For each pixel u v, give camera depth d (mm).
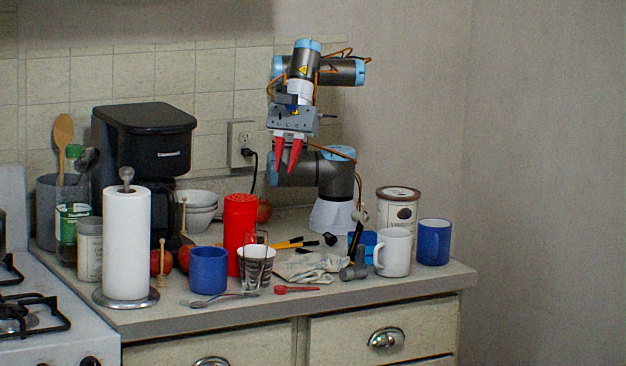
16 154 3260
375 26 3668
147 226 2882
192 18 3400
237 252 3038
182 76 3423
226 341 2964
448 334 3266
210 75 3461
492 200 3811
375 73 3706
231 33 3463
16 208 3231
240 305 2933
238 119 3537
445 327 3256
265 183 3599
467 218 3923
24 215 3243
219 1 3424
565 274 3562
